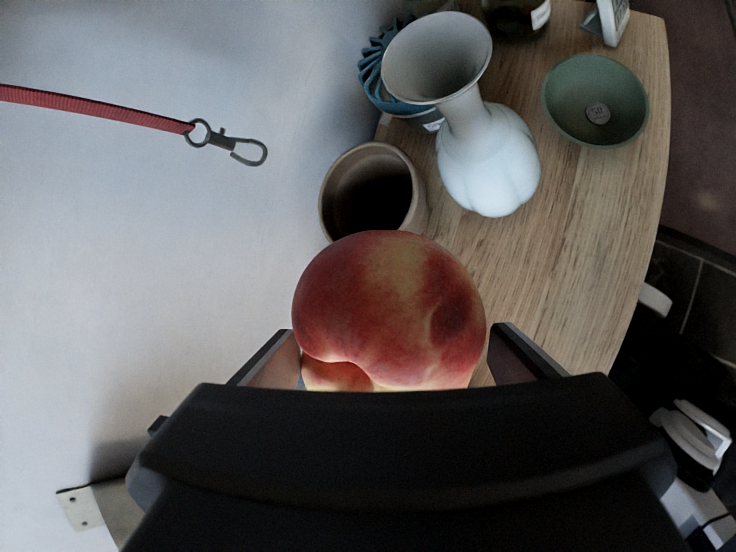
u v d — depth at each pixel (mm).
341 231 306
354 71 338
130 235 200
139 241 208
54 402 161
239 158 204
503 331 102
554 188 259
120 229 191
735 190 440
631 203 215
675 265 587
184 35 172
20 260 127
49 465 152
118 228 190
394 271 92
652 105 191
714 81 424
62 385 168
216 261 279
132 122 139
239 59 220
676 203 577
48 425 155
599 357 230
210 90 212
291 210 340
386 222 358
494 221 294
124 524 165
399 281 90
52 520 142
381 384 95
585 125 234
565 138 250
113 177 174
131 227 199
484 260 300
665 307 494
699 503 126
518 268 280
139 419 242
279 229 335
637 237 212
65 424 171
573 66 222
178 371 273
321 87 308
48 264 147
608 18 171
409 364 87
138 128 177
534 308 269
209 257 271
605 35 196
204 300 280
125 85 154
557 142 255
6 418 118
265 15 217
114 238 189
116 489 196
